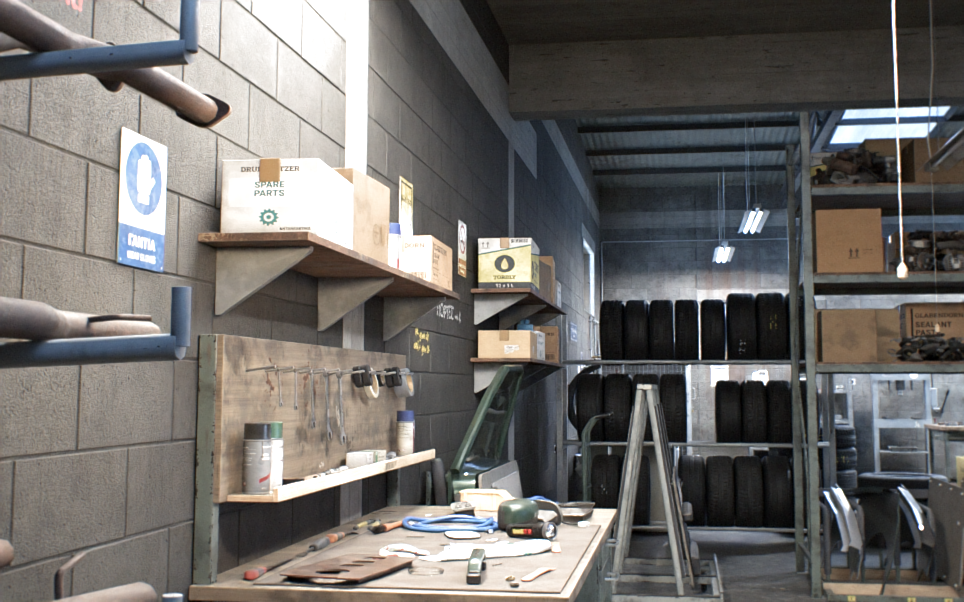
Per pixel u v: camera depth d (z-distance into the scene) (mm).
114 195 2267
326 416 3251
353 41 3952
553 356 7349
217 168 2775
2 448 1883
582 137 13059
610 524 3819
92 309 2177
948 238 6855
